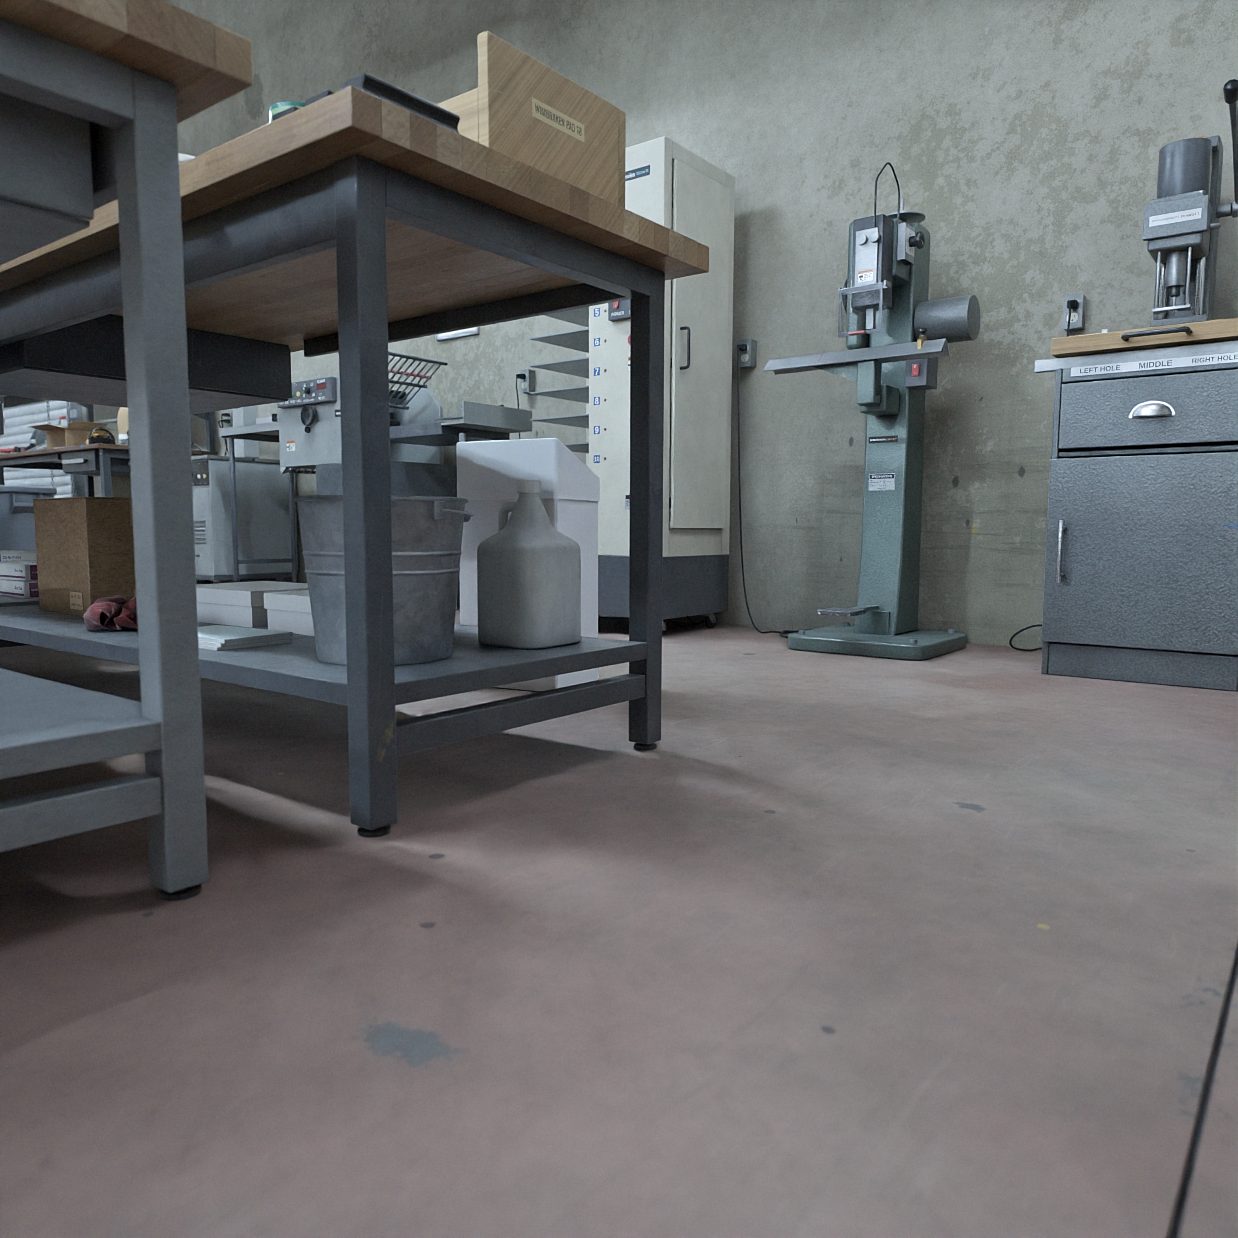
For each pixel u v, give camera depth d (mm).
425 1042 736
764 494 3762
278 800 1385
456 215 1259
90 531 2071
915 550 3192
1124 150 2907
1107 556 2474
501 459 2288
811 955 888
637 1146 613
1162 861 1143
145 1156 602
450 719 1315
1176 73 2809
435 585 1402
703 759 1639
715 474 3605
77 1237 533
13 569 2665
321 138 1088
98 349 1975
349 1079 686
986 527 3245
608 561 3526
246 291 1796
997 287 3164
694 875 1092
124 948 898
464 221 1271
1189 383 2333
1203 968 864
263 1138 620
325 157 1143
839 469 3558
